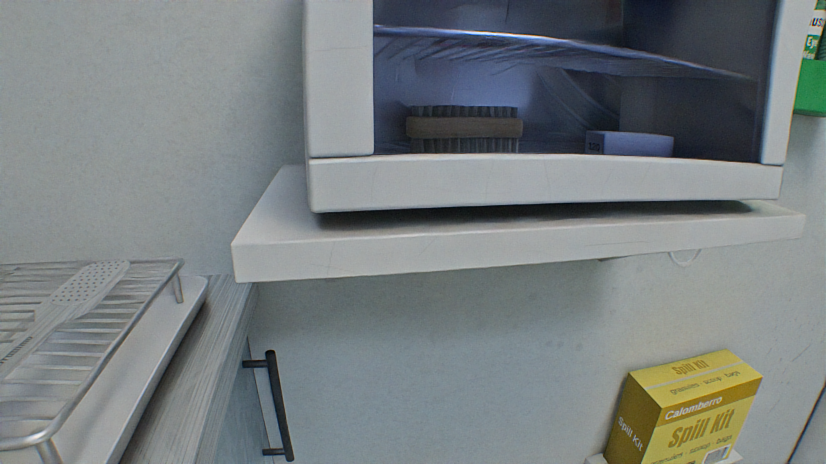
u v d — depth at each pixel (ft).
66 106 1.300
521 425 2.115
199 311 1.308
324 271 0.745
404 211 0.898
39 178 1.351
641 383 1.995
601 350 2.060
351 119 0.690
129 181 1.438
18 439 0.519
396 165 0.725
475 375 1.957
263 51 1.399
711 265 2.052
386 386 1.891
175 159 1.451
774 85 0.814
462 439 2.071
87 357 0.984
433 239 0.762
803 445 2.918
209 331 1.194
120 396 0.855
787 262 2.208
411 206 0.753
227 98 1.425
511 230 0.785
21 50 1.203
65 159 1.356
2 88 1.226
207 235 1.556
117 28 1.260
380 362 1.847
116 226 1.475
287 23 1.384
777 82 0.813
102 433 0.732
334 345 1.784
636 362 2.142
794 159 1.975
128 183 1.439
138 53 1.307
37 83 1.249
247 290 1.469
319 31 0.638
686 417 1.859
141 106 1.368
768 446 2.880
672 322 2.110
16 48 1.198
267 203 0.971
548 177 0.779
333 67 0.660
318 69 0.657
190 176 1.480
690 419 1.872
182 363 1.031
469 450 2.106
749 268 2.134
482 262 0.792
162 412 0.841
